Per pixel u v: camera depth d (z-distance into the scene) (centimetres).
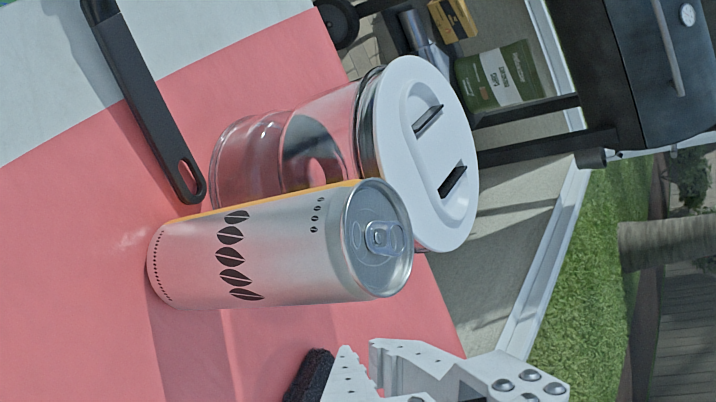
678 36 130.1
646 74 135.5
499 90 187.7
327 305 47.9
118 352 32.2
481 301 161.7
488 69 186.1
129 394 32.2
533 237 180.9
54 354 28.8
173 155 36.3
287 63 48.2
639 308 513.6
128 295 33.5
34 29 30.2
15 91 29.0
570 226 185.7
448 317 62.5
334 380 18.2
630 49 134.3
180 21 39.6
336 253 25.8
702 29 133.2
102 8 32.0
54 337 29.0
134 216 34.7
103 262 32.4
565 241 179.0
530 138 231.9
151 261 33.8
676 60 126.2
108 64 33.2
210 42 41.7
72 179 31.5
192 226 32.6
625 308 458.8
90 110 33.0
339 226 25.8
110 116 34.1
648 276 574.7
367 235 27.3
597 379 368.7
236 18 44.2
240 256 29.1
